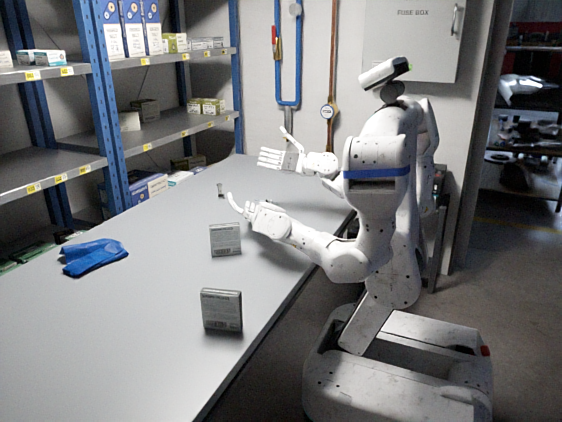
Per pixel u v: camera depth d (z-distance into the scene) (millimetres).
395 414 1264
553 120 6573
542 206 3599
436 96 2305
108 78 1725
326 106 2458
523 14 10587
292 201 1806
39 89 1900
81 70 1607
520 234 3138
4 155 1817
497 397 1795
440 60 2098
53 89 2009
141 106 2336
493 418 1702
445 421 1236
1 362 966
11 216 1928
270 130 2788
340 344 1495
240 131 2721
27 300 1179
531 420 1692
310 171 1601
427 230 2598
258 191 1912
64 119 2088
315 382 1372
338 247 1188
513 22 10729
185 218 1657
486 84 2286
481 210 3530
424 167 1356
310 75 2546
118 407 853
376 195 998
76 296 1195
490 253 2888
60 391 890
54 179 1581
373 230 1039
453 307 2353
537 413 1722
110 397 876
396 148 963
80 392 888
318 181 2025
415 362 1540
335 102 2544
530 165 4183
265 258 1379
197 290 1218
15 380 918
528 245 2986
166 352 993
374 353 1595
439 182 2256
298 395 1810
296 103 2570
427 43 2095
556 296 2441
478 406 1323
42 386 903
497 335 2145
